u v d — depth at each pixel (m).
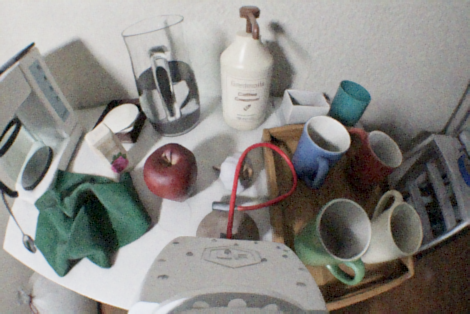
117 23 0.281
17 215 0.243
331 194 0.289
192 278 0.076
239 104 0.321
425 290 0.621
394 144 0.242
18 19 0.165
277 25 0.311
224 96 0.331
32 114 0.255
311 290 0.071
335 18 0.281
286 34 0.326
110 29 0.288
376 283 0.191
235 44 0.260
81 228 0.218
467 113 0.275
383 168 0.222
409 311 0.574
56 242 0.223
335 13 0.272
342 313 0.684
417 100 0.421
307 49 0.351
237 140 0.364
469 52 0.196
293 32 0.321
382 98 0.440
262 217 0.279
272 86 0.438
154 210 0.283
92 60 0.339
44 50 0.273
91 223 0.234
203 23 0.308
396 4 0.212
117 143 0.269
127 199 0.242
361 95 0.372
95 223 0.257
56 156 0.298
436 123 0.493
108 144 0.252
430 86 0.363
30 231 0.230
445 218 0.404
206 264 0.094
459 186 0.262
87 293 0.192
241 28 0.319
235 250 0.124
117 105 0.417
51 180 0.269
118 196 0.238
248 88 0.291
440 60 0.278
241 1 0.272
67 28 0.253
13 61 0.143
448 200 0.430
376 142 0.270
